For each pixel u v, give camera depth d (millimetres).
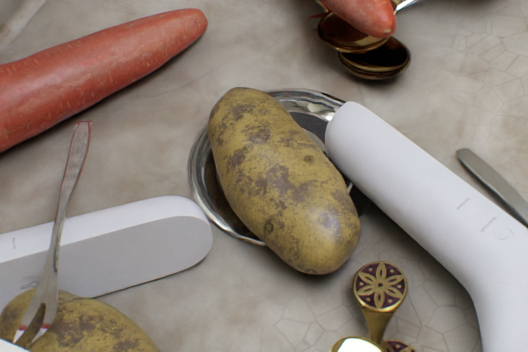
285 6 606
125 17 610
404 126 549
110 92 563
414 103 557
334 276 500
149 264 498
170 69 584
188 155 549
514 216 512
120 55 556
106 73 554
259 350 481
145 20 571
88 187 542
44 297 453
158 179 541
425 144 541
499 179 521
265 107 516
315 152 499
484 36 581
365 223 516
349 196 495
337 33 572
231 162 504
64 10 617
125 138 559
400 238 510
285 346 481
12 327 465
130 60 559
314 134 547
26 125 540
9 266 476
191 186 535
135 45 560
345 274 501
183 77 580
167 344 487
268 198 488
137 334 459
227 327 489
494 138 540
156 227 485
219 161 511
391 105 558
